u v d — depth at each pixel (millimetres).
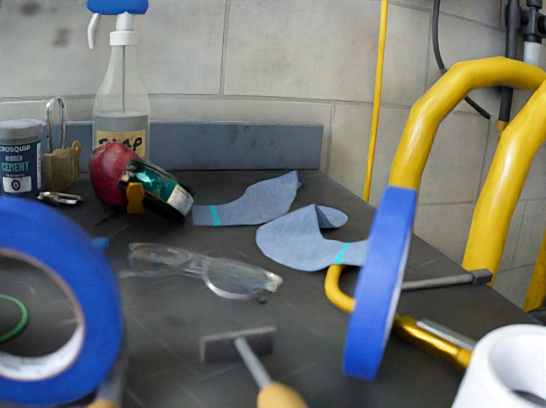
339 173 855
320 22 755
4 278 343
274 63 754
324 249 460
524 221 1077
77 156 628
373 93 827
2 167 506
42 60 634
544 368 239
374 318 216
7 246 185
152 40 681
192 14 687
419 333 298
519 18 803
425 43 829
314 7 743
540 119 512
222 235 486
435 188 940
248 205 580
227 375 268
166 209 475
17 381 205
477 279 399
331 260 416
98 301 206
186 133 706
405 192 252
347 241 495
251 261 431
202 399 244
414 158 725
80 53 651
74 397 218
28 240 187
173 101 723
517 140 515
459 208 980
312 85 787
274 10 725
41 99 652
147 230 482
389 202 241
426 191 934
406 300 374
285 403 215
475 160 955
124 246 437
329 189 685
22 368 212
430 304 368
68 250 195
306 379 270
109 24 651
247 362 261
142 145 584
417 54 831
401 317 320
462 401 217
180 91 721
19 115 647
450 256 1017
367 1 768
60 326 294
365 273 220
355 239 502
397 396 254
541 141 515
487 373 206
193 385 256
